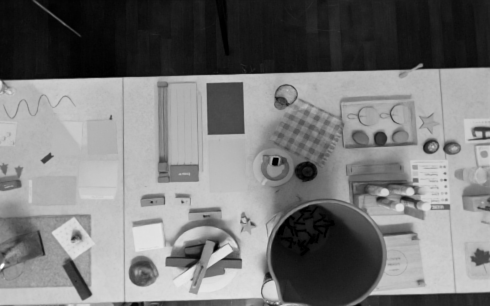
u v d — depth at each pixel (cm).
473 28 183.0
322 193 91.7
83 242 90.5
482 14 183.5
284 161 81.0
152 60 182.0
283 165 84.9
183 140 91.5
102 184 91.5
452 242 90.8
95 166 91.9
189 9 183.9
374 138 91.5
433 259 90.5
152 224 89.2
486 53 182.0
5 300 89.9
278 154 84.7
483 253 90.1
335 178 92.0
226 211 91.4
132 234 91.0
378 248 65.3
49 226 90.8
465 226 91.1
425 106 93.3
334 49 182.3
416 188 79.0
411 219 91.2
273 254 73.3
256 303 156.8
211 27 183.2
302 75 93.9
